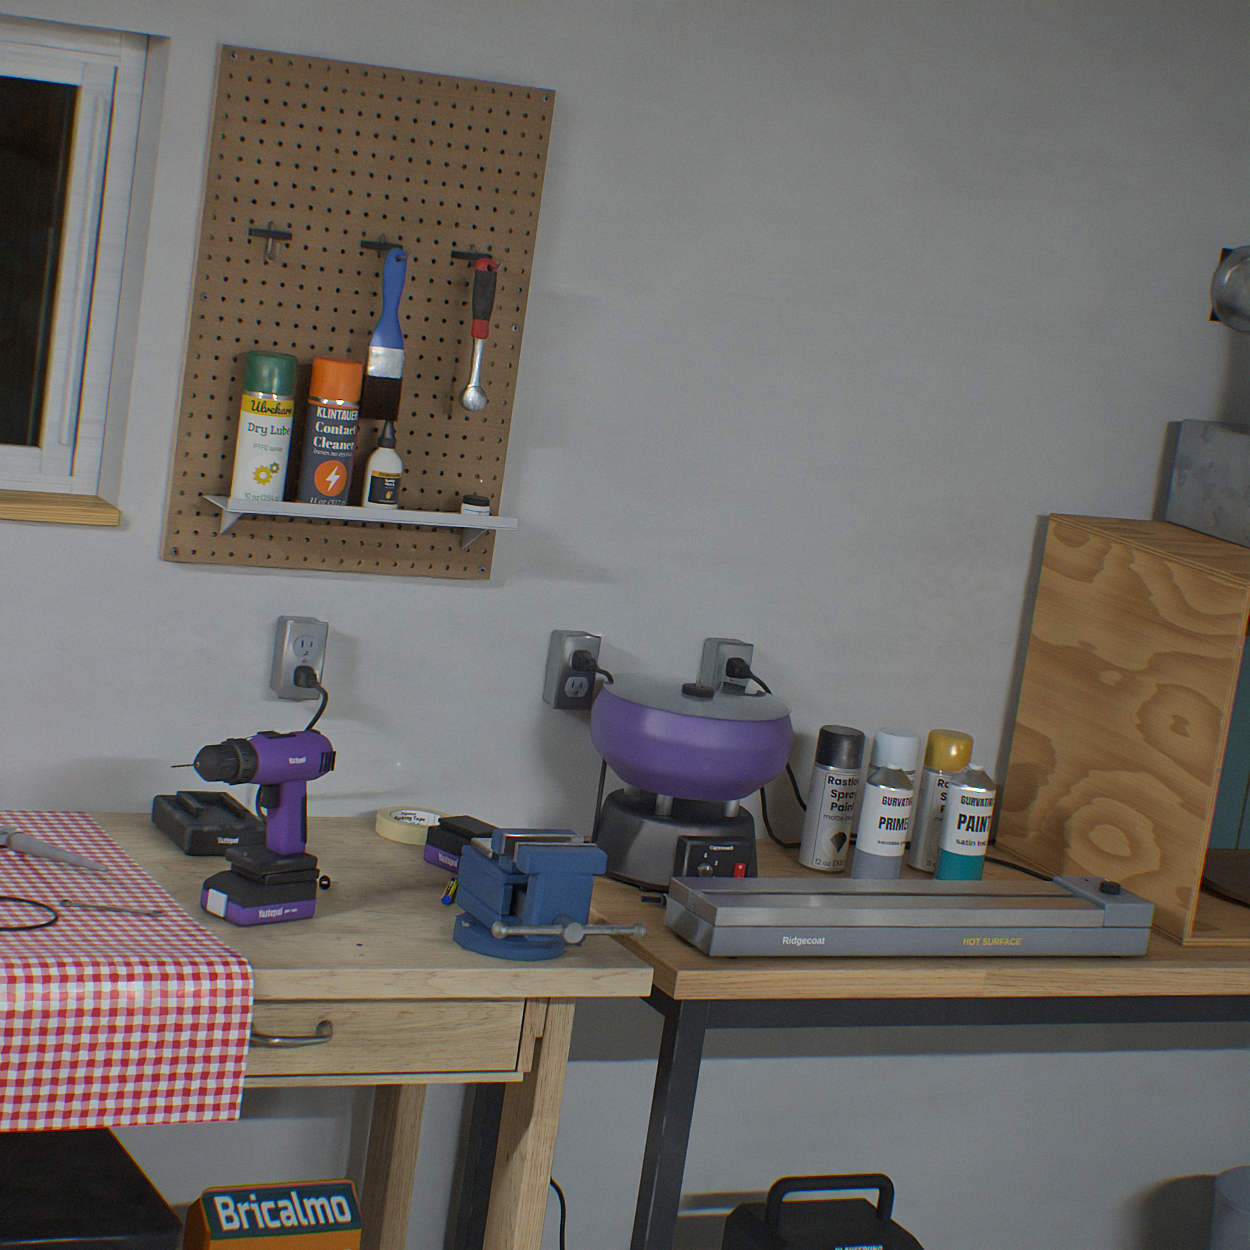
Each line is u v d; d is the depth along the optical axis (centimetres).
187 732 405.8
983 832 427.9
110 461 398.6
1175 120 451.6
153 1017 337.7
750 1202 461.6
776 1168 462.3
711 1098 454.4
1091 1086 484.9
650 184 417.2
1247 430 453.1
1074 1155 486.5
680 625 434.4
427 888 387.0
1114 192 449.8
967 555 452.7
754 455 433.5
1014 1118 479.7
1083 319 452.4
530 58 405.6
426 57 399.4
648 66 413.2
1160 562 427.8
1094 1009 407.6
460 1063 366.1
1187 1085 493.4
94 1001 334.6
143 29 382.5
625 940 387.1
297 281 395.9
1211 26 450.7
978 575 454.3
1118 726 434.7
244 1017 342.6
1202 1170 498.8
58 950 339.1
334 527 405.7
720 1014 382.3
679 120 417.0
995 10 434.4
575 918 356.0
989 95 437.1
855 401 438.7
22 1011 330.7
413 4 397.0
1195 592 420.4
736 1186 459.8
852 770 429.4
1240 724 461.0
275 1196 381.7
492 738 425.5
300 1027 355.8
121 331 397.0
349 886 382.9
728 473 432.3
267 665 408.6
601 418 421.8
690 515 431.2
